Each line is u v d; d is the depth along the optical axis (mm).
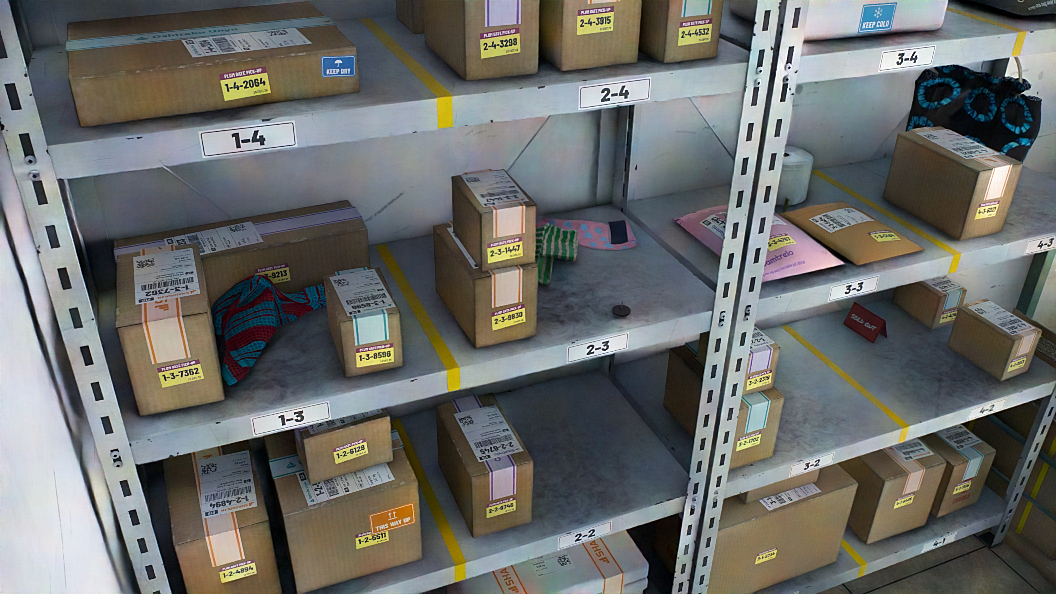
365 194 1484
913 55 1260
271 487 1548
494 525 1456
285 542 1345
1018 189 1760
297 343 1257
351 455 1316
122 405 1131
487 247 1188
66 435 1023
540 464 1610
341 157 1436
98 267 1354
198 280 1139
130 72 911
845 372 1867
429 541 1446
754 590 1836
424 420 1712
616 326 1308
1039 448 1962
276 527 1467
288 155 1400
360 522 1325
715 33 1153
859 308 1998
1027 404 2024
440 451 1566
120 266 1167
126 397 1145
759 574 1814
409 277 1422
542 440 1667
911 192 1640
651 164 1684
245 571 1291
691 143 1696
